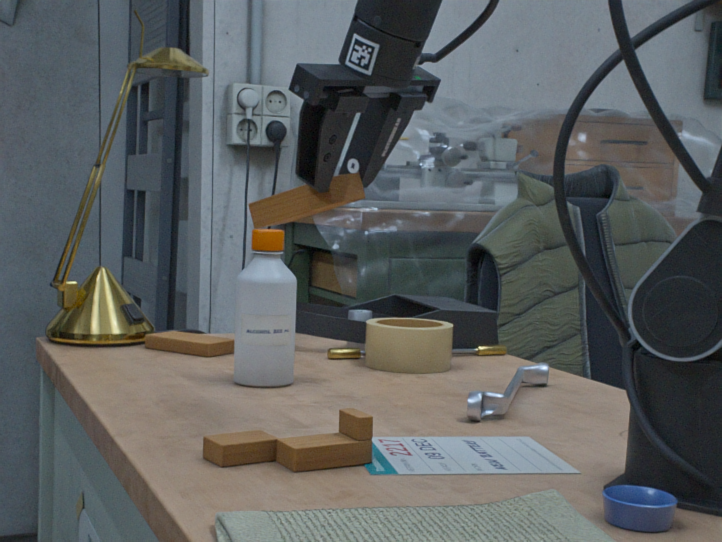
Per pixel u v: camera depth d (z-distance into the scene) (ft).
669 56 7.757
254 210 2.902
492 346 4.117
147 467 2.326
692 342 2.132
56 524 4.074
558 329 4.968
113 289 4.062
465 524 1.911
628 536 1.984
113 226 9.123
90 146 8.971
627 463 2.313
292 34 6.672
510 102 7.318
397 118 2.756
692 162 2.010
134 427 2.697
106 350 3.896
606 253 5.155
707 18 7.835
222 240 6.668
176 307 7.822
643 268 5.281
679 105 7.847
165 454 2.440
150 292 7.353
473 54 7.164
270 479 2.261
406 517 1.934
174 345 3.895
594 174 5.323
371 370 3.673
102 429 2.735
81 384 3.238
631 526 2.013
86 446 3.384
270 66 6.644
